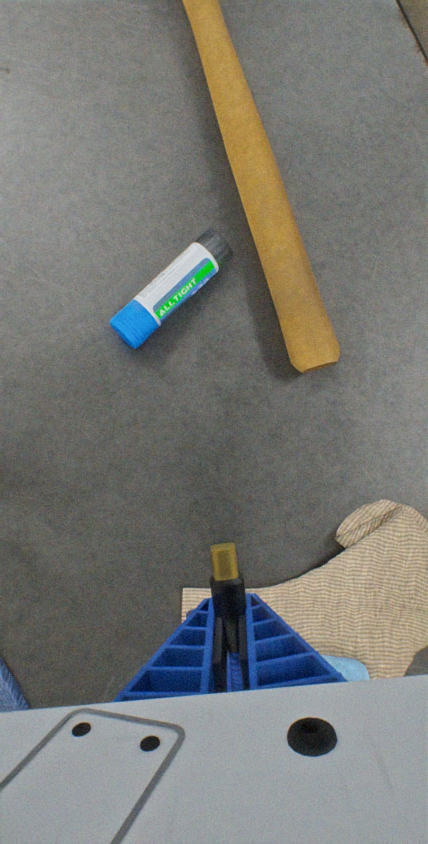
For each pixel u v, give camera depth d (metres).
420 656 0.361
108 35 0.410
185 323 0.384
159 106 0.404
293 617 0.358
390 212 0.402
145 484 0.367
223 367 0.381
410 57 0.420
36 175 0.393
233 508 0.368
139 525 0.364
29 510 0.362
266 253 0.371
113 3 0.414
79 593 0.356
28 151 0.395
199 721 0.071
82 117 0.400
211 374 0.380
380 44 0.420
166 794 0.059
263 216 0.371
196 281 0.367
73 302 0.382
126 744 0.068
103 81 0.405
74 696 0.348
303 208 0.399
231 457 0.373
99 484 0.366
